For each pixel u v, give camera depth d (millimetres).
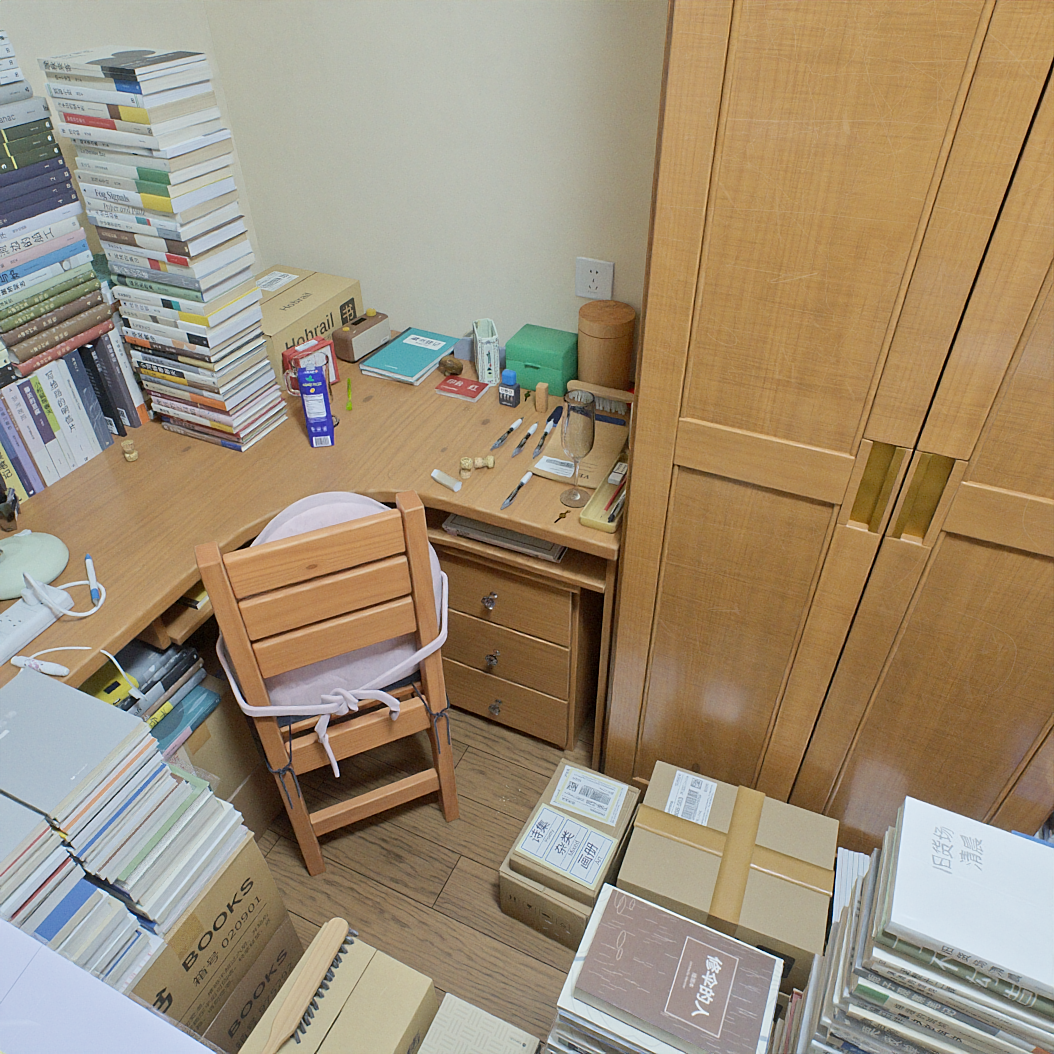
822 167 880
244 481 1533
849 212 895
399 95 1669
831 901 1532
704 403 1113
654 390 1126
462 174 1713
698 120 898
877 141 844
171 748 1424
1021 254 842
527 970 1566
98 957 979
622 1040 834
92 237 1642
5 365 1385
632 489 1246
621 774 1714
